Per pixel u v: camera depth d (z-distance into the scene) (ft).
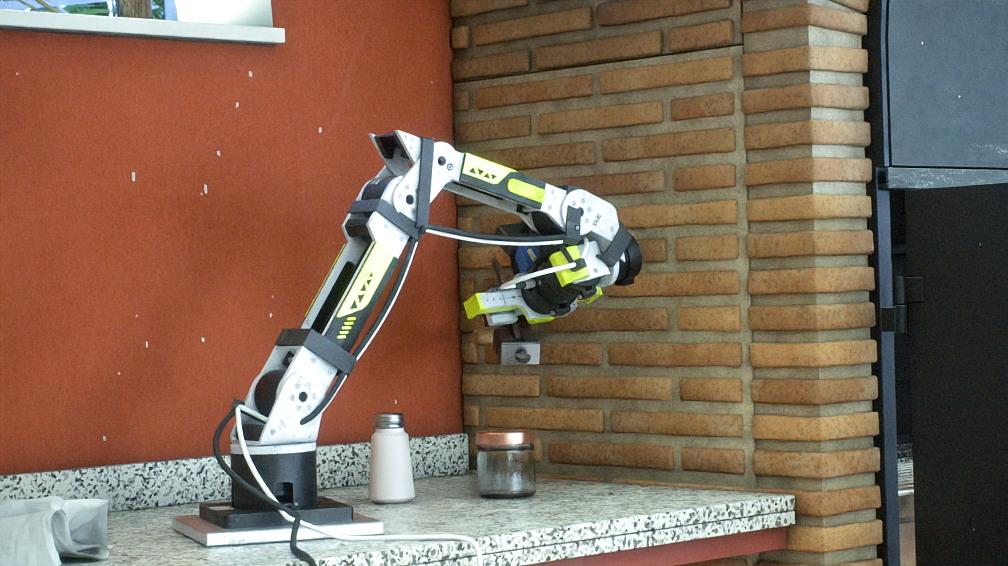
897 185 8.799
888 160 8.773
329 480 9.533
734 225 8.869
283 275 9.472
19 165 8.617
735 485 8.898
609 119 9.364
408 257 8.079
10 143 8.593
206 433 9.188
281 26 9.490
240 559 7.112
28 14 8.575
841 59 8.664
